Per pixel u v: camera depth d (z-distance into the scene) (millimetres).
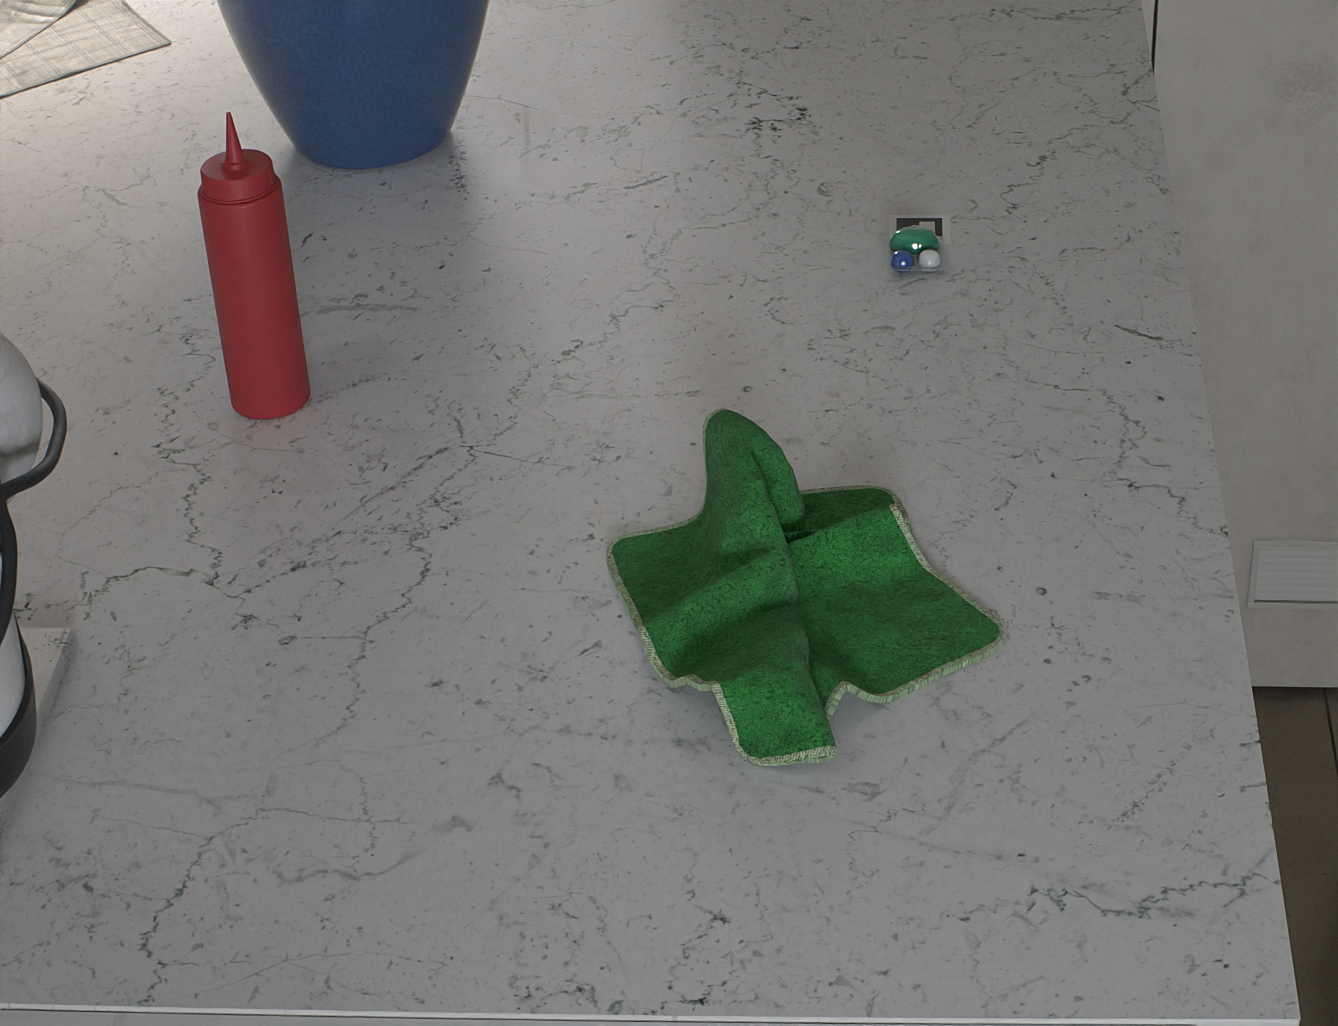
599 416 1628
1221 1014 1233
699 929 1273
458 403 1639
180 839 1318
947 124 1949
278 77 1809
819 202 1849
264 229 1540
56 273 1773
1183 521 1546
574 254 1788
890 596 1477
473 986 1240
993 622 1460
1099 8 2122
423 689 1415
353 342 1697
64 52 2059
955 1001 1238
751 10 2111
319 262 1781
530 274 1767
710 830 1329
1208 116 2424
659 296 1744
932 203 1850
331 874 1299
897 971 1253
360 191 1862
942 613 1466
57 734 1382
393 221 1826
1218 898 1295
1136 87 2005
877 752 1378
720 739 1385
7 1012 1224
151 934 1264
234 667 1428
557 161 1898
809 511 1541
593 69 2022
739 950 1262
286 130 1873
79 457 1591
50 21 2106
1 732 973
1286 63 2386
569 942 1265
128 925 1268
